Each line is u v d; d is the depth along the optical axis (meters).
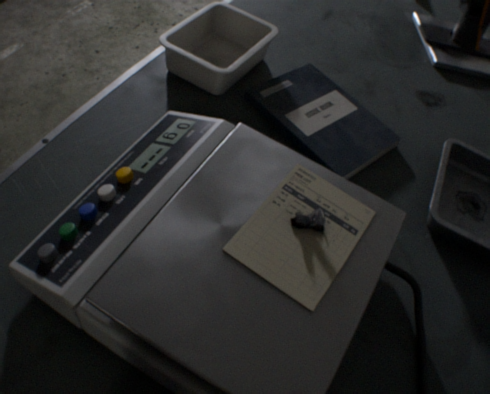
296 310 0.418
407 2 1.022
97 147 0.618
